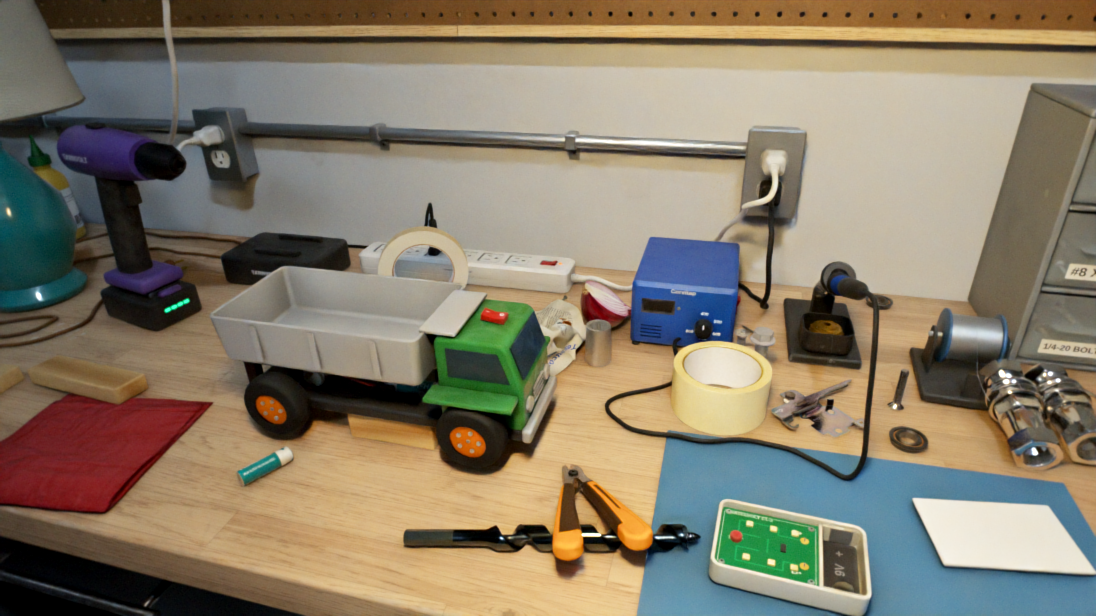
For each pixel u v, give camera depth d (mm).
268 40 968
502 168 967
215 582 526
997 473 582
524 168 958
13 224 845
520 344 566
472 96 928
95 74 1074
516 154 952
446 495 572
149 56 1032
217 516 554
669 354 772
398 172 1014
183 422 664
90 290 959
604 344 739
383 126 974
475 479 590
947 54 758
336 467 607
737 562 477
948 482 569
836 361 735
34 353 799
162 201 1162
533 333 595
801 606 463
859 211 865
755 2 763
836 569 484
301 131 994
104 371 722
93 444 631
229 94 1027
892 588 474
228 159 1027
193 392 719
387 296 666
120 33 989
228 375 749
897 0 726
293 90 995
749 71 822
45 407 698
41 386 734
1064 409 606
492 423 556
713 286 739
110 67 1060
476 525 541
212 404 699
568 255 1005
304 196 1079
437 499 568
